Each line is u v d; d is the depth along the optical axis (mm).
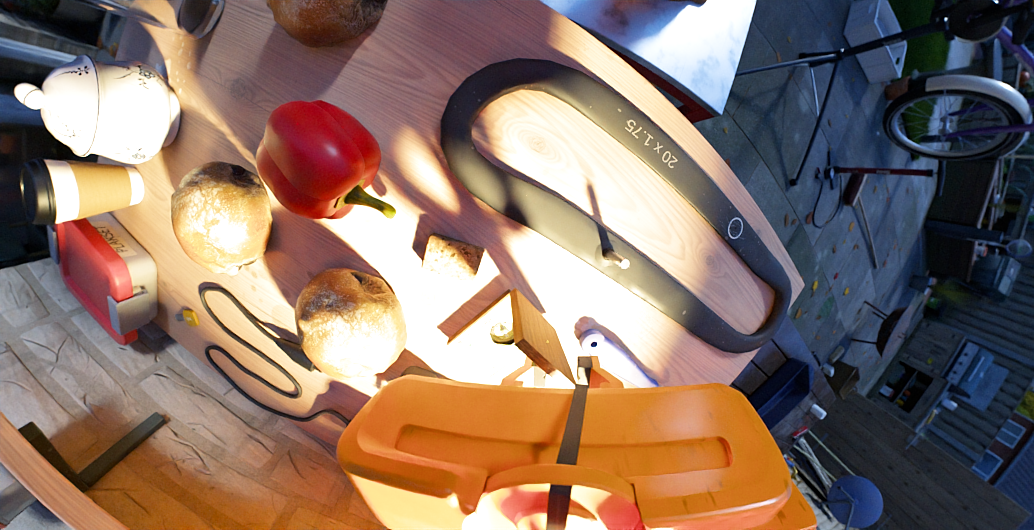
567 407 114
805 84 906
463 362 241
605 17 261
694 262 230
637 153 190
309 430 262
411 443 95
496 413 112
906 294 1698
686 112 366
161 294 183
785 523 50
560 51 164
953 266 1281
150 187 145
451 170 177
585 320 238
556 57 165
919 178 1178
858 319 1603
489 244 208
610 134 185
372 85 159
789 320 630
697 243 224
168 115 113
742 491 59
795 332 654
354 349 163
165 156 140
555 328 238
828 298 1429
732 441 79
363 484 71
